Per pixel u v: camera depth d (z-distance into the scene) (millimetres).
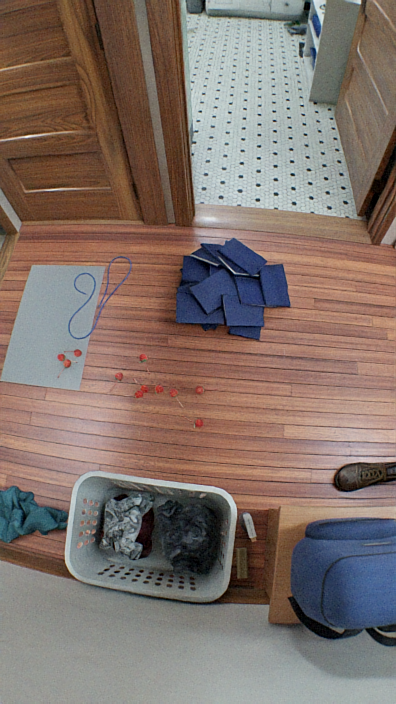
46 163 1536
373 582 555
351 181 1956
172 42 967
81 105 1243
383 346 1649
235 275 1697
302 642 783
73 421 1561
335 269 1787
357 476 1404
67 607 879
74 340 1686
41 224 1924
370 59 1482
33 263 1838
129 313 1726
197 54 2519
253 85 2334
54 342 1684
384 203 1633
